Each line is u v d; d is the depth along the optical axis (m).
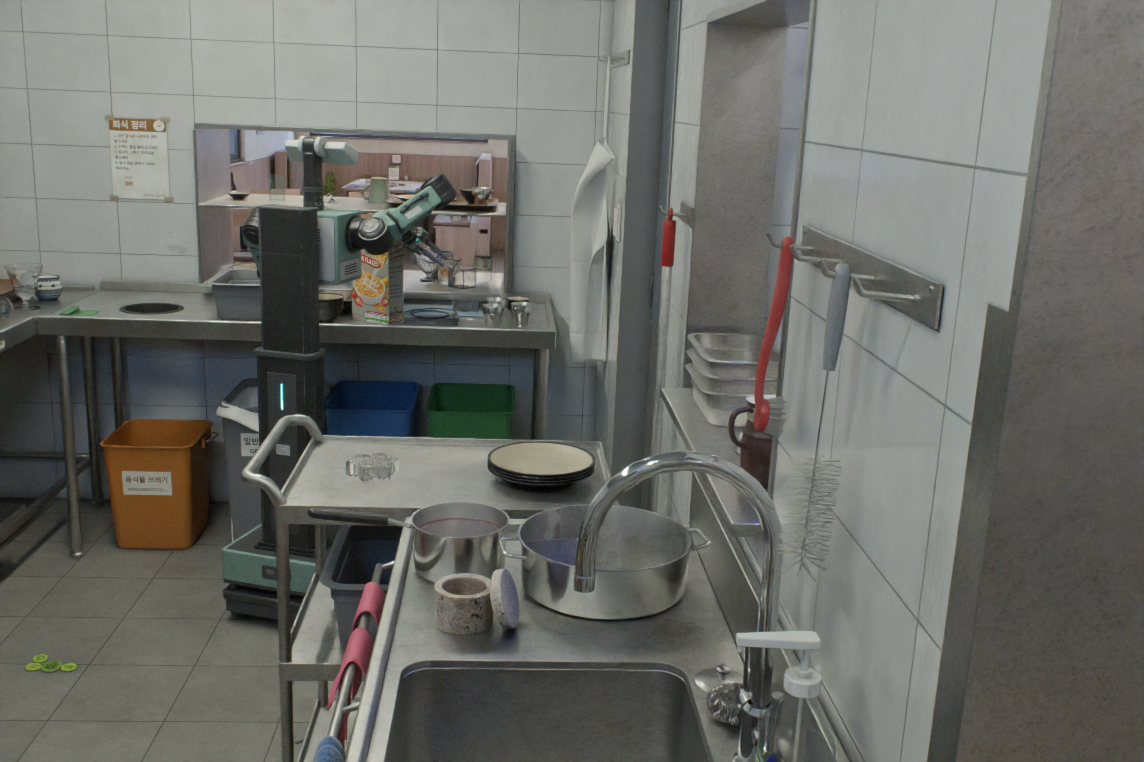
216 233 4.408
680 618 1.748
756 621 1.544
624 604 1.718
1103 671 0.889
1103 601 0.874
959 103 0.937
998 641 0.878
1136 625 0.881
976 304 0.893
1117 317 0.817
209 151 4.274
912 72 1.049
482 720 1.613
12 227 4.230
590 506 1.272
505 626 1.660
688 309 2.271
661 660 1.614
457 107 4.207
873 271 1.127
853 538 1.188
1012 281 0.831
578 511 1.964
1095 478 0.848
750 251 2.248
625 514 1.966
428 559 1.826
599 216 3.965
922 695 0.985
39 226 4.234
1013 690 0.889
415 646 1.625
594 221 3.975
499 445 2.603
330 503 2.201
